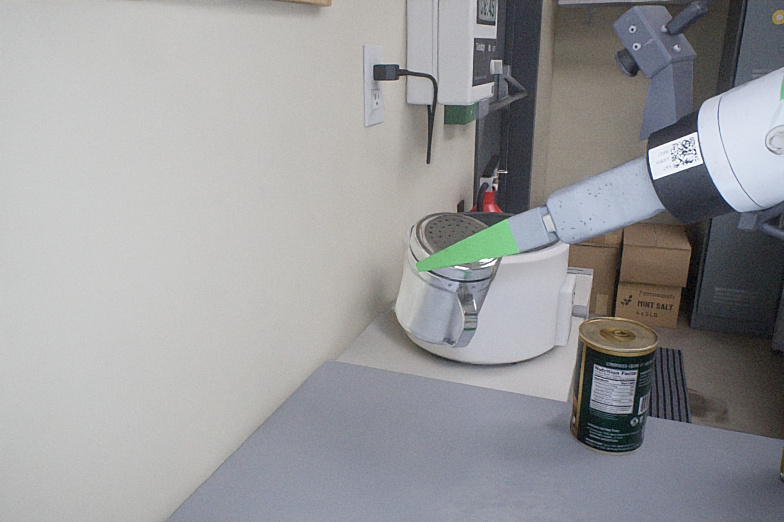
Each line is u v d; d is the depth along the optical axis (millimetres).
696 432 699
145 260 524
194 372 604
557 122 2984
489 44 1124
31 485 441
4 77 390
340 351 931
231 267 643
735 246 2489
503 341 849
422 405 758
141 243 518
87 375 479
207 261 604
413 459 658
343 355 927
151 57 506
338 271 894
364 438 695
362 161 933
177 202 554
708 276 2560
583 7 2622
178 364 580
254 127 655
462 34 1013
